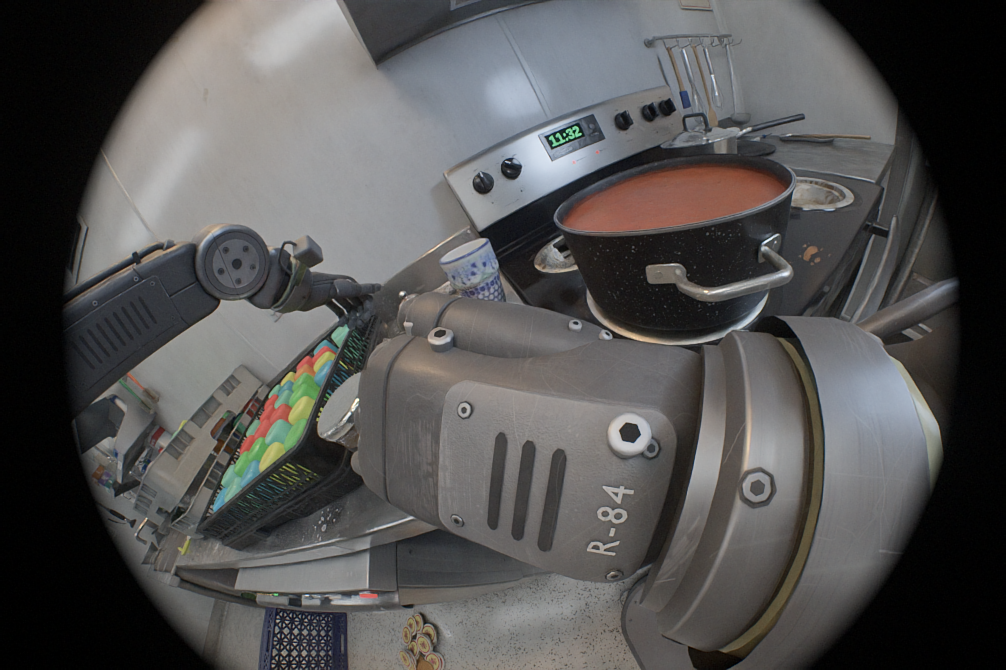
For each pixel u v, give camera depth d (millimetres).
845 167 217
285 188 427
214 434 394
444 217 599
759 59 361
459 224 620
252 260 140
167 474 216
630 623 345
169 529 555
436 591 310
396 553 275
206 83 192
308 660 409
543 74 452
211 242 103
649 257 164
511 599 648
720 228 123
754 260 133
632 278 190
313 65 296
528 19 358
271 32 202
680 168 265
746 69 429
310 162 420
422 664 474
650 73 480
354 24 195
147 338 71
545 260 519
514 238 586
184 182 286
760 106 489
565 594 602
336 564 233
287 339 621
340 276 267
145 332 69
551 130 477
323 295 236
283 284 182
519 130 525
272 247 164
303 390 362
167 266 78
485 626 585
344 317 310
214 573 393
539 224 583
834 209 187
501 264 586
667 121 497
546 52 418
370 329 537
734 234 123
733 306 165
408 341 56
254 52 212
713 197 173
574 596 585
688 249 143
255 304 158
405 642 564
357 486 251
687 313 184
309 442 215
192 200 320
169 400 519
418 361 50
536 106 498
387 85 385
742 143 471
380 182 506
